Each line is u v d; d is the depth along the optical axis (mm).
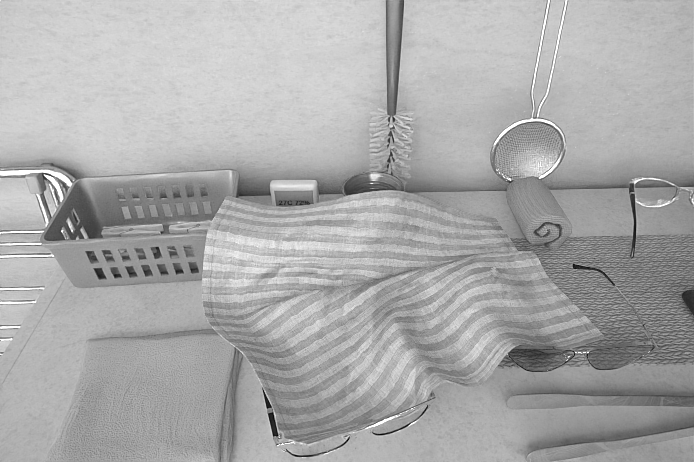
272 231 568
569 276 599
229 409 466
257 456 443
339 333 543
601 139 707
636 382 492
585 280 593
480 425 461
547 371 502
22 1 597
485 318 515
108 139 704
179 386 485
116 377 494
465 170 736
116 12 605
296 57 638
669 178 745
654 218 684
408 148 636
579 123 693
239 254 563
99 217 678
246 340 515
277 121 689
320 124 692
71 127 693
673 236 650
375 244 574
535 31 620
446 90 664
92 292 600
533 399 463
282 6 602
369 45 629
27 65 642
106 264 580
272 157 722
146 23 612
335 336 540
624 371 501
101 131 696
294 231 564
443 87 662
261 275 581
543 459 429
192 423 454
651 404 467
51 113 681
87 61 639
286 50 632
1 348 962
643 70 649
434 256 627
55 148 712
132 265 584
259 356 487
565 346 520
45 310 580
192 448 434
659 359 507
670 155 723
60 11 604
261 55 636
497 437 452
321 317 550
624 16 610
